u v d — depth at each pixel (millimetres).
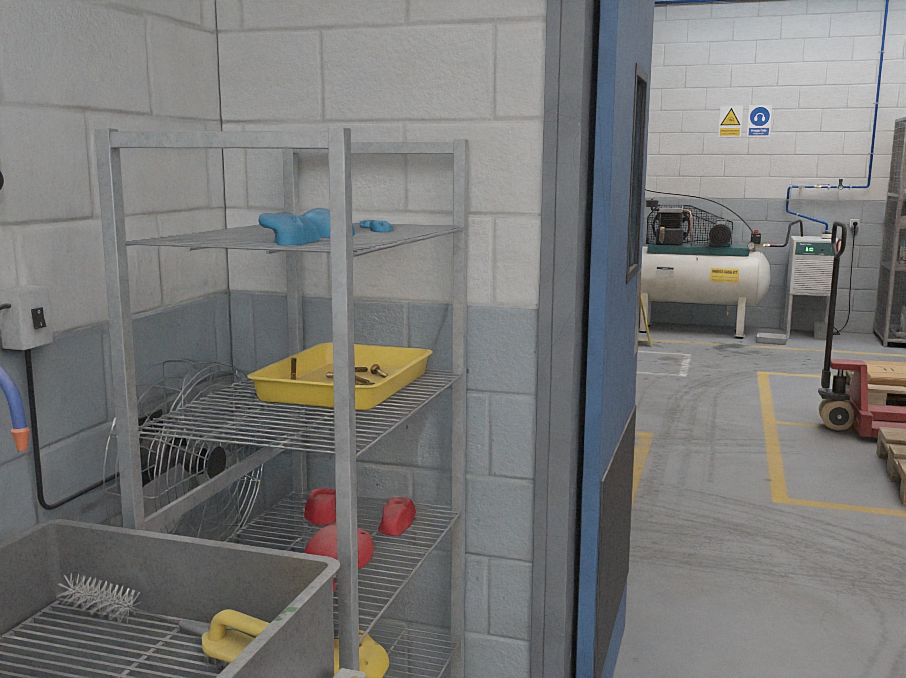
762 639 2907
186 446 1745
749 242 7833
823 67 7893
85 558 1482
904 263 7766
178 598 1441
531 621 2088
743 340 7849
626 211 2247
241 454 2251
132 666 1311
